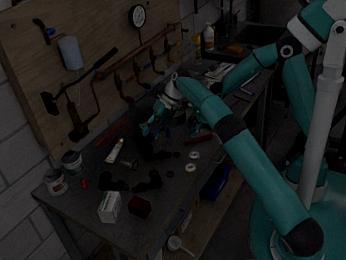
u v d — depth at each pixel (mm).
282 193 795
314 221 805
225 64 2123
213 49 2351
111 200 1197
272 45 1053
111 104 1486
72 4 1160
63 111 1251
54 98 1131
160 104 1080
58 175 1323
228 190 2162
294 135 2807
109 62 1403
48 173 1310
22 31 1023
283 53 1025
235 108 1706
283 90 3179
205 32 2260
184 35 2153
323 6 635
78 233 1731
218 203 2084
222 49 2303
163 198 1264
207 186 2035
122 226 1180
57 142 1266
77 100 1299
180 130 1608
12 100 1201
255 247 1005
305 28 678
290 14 2766
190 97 965
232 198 2103
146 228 1160
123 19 1409
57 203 1311
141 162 1451
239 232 2099
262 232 1031
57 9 1112
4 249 1342
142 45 1507
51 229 1546
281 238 825
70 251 1616
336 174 1194
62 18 1139
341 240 974
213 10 2424
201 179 1467
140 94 1894
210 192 2055
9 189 1289
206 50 2339
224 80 1155
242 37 2625
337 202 1086
